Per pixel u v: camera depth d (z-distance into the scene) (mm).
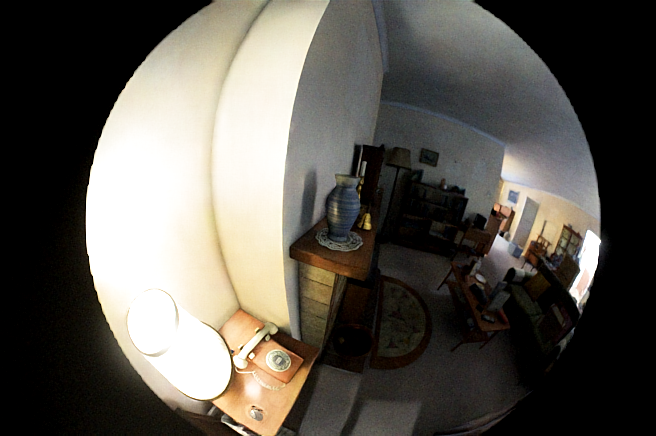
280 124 269
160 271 217
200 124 262
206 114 265
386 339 1057
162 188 211
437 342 991
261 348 383
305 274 497
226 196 374
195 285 353
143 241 164
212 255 433
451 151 2187
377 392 607
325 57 259
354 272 375
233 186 354
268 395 249
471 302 956
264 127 279
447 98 1383
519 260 2631
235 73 238
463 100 1232
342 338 905
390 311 1360
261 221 363
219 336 270
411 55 804
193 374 90
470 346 856
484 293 965
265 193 332
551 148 581
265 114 268
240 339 430
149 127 108
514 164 2295
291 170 328
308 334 659
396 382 676
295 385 321
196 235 357
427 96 1561
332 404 507
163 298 165
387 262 2188
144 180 148
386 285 1721
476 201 2313
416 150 2372
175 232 276
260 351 371
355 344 875
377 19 404
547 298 528
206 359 148
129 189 104
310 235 479
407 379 689
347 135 652
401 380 687
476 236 2079
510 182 4285
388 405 492
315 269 477
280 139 280
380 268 2036
